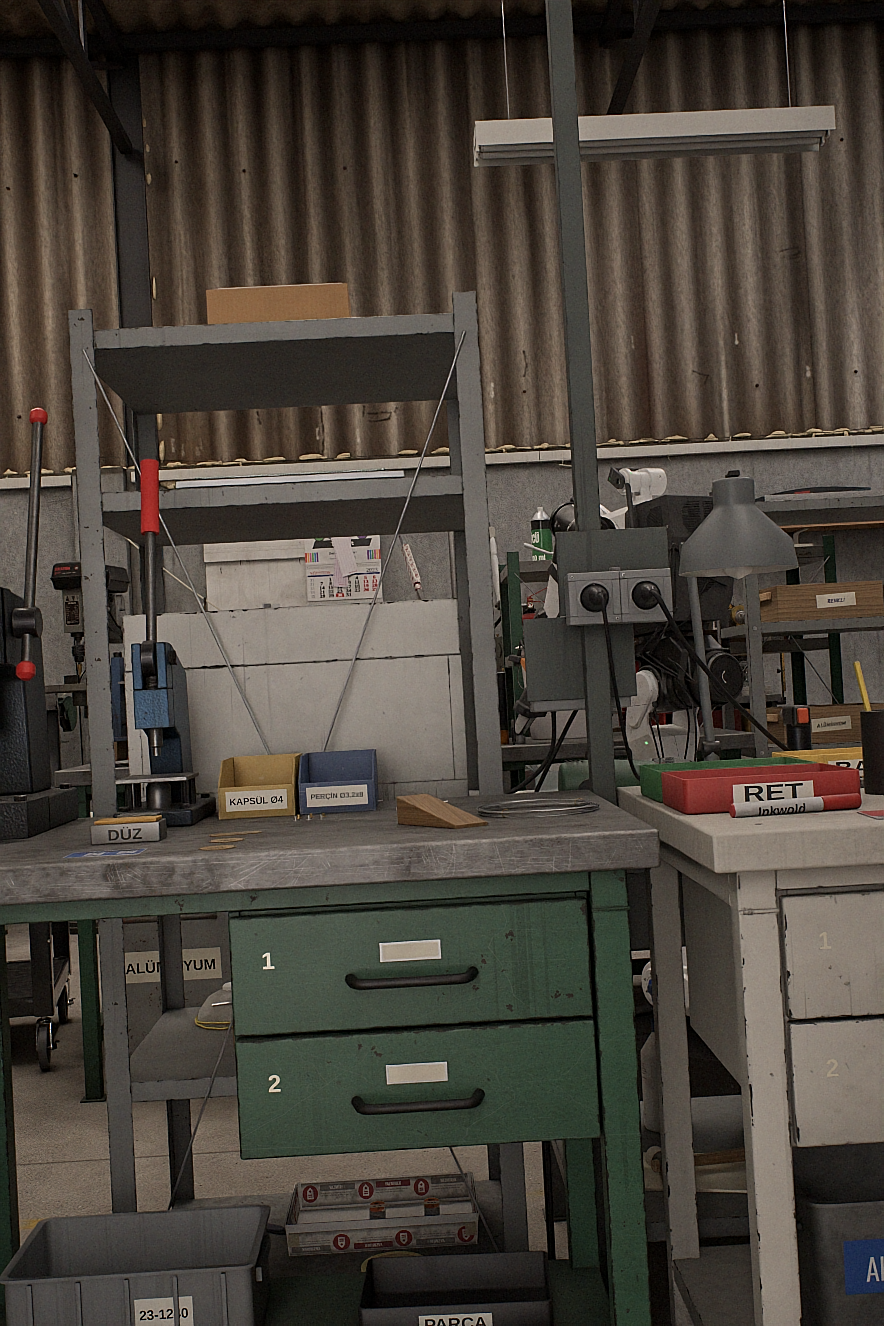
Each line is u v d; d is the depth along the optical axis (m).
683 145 5.021
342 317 2.213
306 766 2.022
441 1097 1.503
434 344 2.199
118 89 7.612
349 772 2.058
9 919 1.500
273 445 7.643
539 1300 1.881
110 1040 2.094
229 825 1.798
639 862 1.478
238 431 7.637
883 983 1.448
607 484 7.601
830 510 3.986
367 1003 1.504
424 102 7.710
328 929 1.504
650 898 2.012
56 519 7.524
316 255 7.621
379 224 7.639
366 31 7.536
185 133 7.647
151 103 7.649
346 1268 2.229
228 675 2.139
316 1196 2.491
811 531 7.623
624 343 7.661
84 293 7.594
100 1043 3.727
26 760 1.921
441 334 2.139
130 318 7.588
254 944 1.502
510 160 5.082
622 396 7.653
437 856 1.473
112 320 7.600
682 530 3.312
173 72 7.623
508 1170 2.104
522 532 7.584
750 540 1.740
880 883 1.454
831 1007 1.446
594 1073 1.508
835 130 7.719
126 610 7.424
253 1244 1.817
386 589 7.560
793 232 7.743
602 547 2.061
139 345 2.120
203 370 2.288
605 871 1.517
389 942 1.505
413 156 7.654
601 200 7.706
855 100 7.761
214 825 1.810
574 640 2.097
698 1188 2.255
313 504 2.148
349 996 1.503
